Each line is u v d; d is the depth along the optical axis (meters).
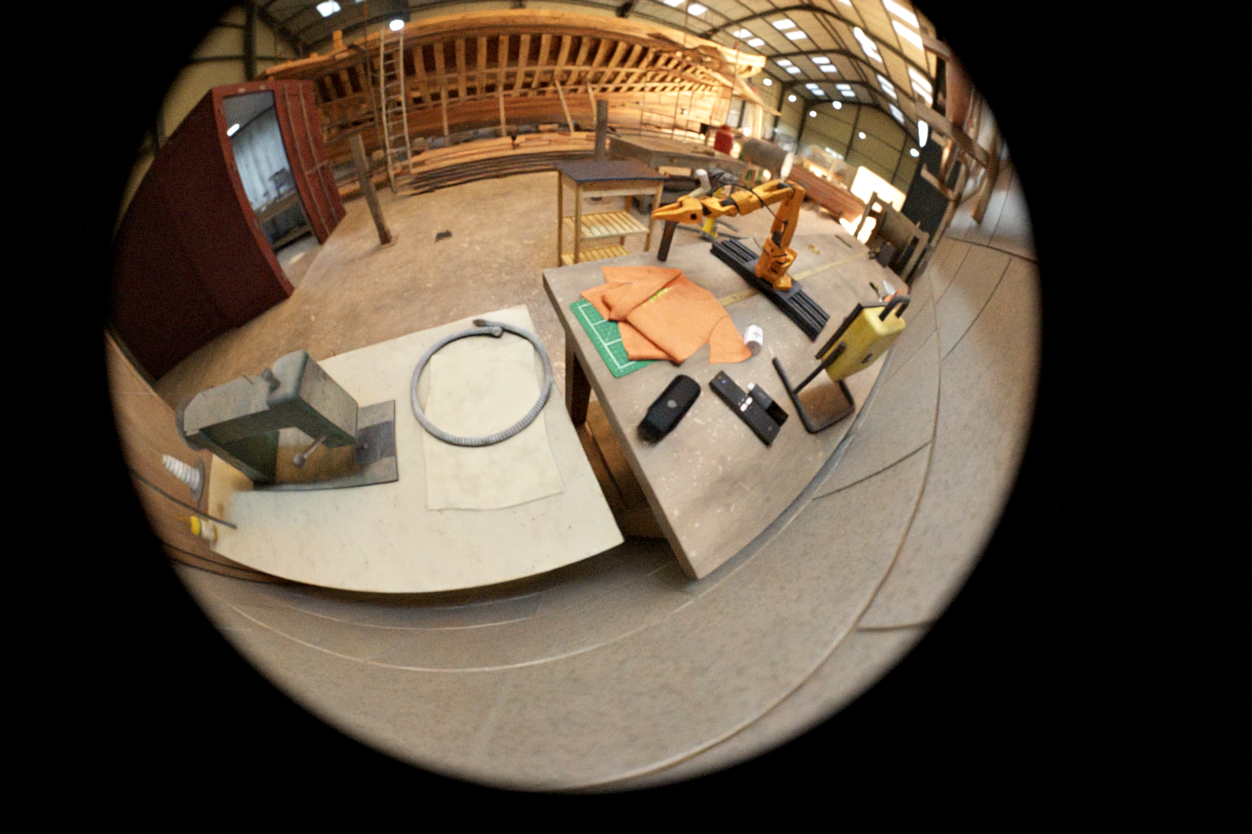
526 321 0.644
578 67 4.845
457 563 0.286
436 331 0.613
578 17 3.395
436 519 0.332
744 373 0.409
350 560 0.236
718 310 0.513
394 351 0.564
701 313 0.503
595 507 0.369
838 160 10.581
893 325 0.208
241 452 0.210
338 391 0.315
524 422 0.454
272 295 1.693
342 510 0.298
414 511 0.334
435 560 0.282
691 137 7.495
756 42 8.456
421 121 5.551
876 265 0.874
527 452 0.430
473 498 0.364
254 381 0.210
